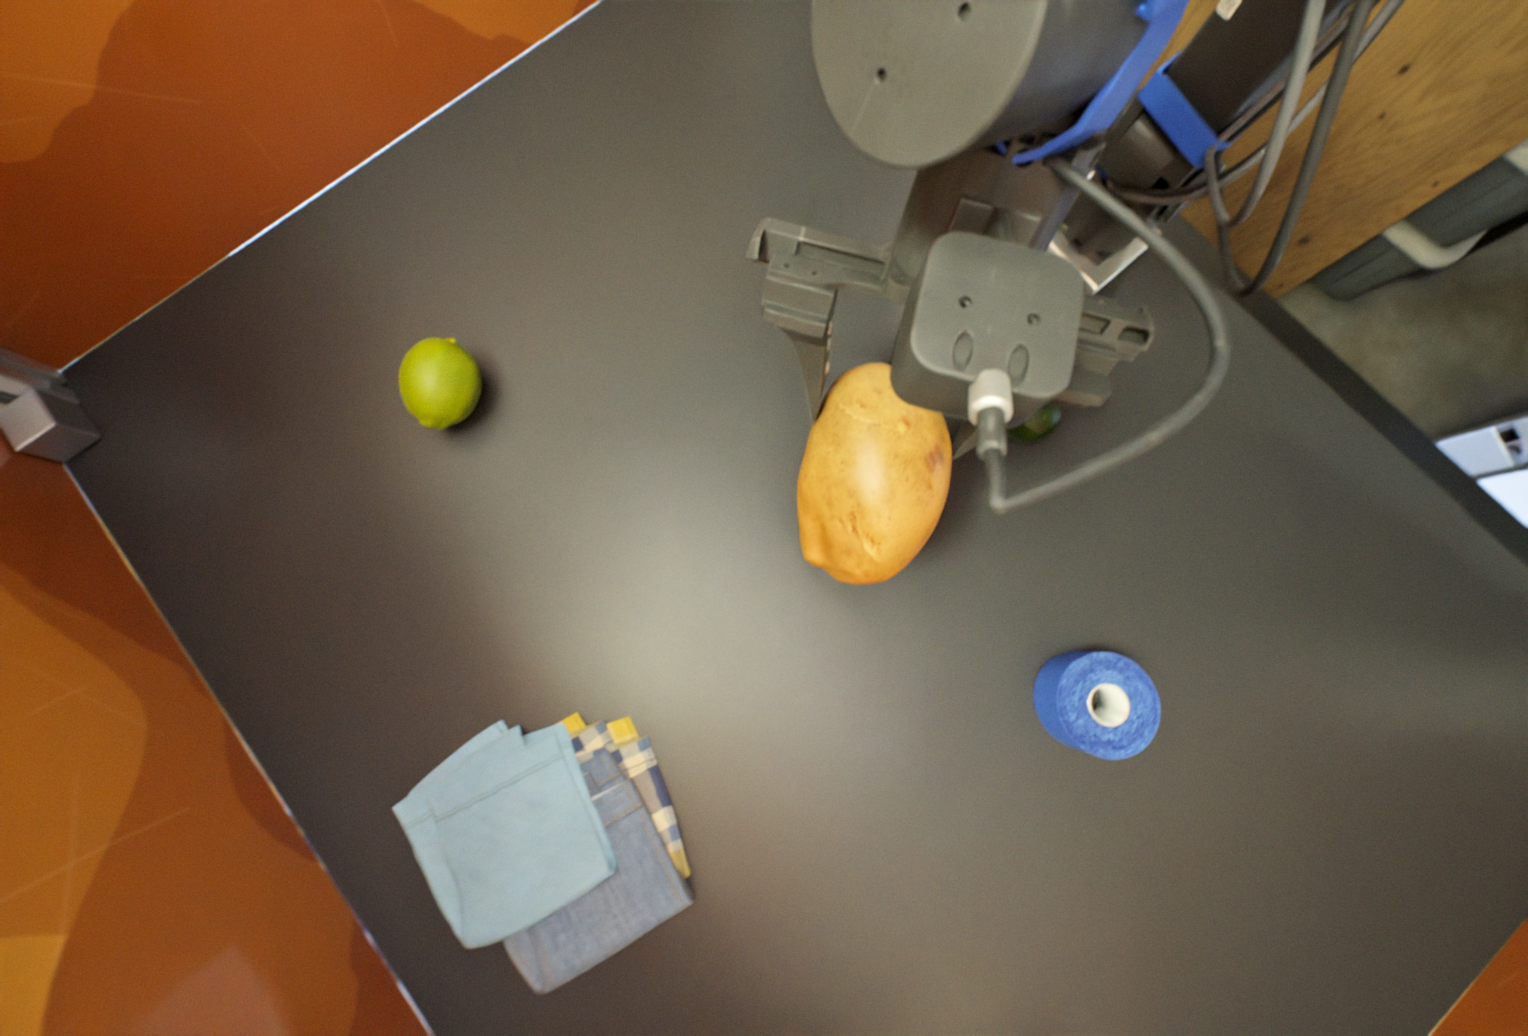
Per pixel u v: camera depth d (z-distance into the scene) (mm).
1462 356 1407
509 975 431
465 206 551
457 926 422
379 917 439
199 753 426
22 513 441
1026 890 439
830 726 462
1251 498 494
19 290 462
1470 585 479
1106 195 183
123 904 325
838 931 435
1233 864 441
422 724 464
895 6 137
